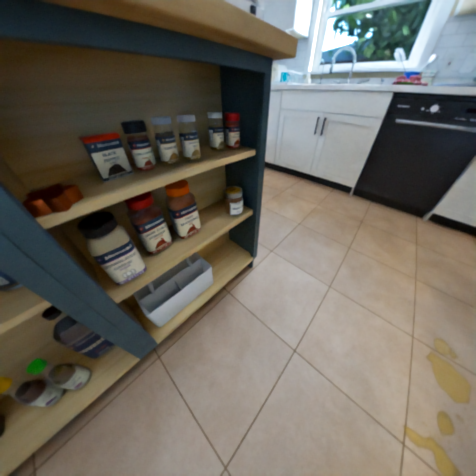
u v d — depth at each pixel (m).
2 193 0.176
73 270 0.266
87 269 0.377
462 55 1.096
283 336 0.655
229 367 0.572
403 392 0.505
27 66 0.243
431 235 1.153
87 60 0.289
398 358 0.582
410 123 1.050
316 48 1.706
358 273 0.897
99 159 0.304
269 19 1.570
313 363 0.580
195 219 0.525
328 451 0.413
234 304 0.763
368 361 0.579
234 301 0.775
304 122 1.577
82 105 0.311
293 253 1.018
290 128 1.698
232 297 0.791
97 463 0.388
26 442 0.341
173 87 0.420
